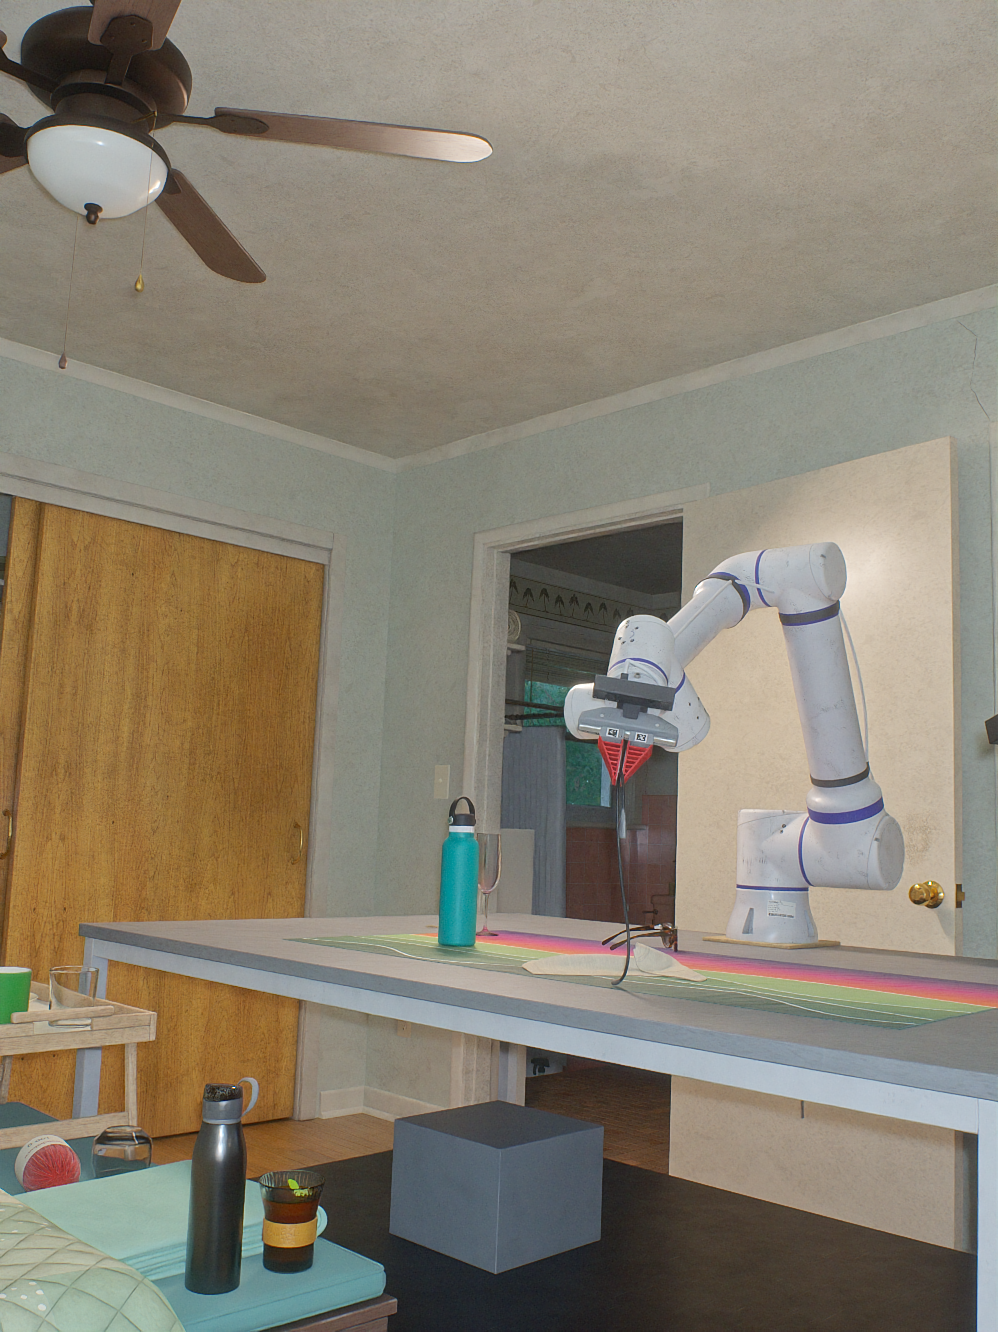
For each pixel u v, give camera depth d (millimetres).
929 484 2979
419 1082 4236
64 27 1873
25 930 3620
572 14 2095
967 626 3020
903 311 3207
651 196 2692
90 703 3816
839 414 3357
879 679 3032
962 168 2519
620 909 6697
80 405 3840
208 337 3580
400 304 3307
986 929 2893
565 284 3146
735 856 3338
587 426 4042
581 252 2968
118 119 1934
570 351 3584
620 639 2004
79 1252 1165
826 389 3396
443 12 2103
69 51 1894
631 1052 1501
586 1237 2365
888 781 2978
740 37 2136
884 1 2023
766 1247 2381
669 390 3793
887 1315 2045
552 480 4128
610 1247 2352
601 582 6801
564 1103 4676
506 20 2118
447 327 3447
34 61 1927
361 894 4493
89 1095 2424
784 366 3507
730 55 2188
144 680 3953
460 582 4400
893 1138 2852
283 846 4287
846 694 2478
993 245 2837
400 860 4451
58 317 3470
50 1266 1112
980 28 2077
